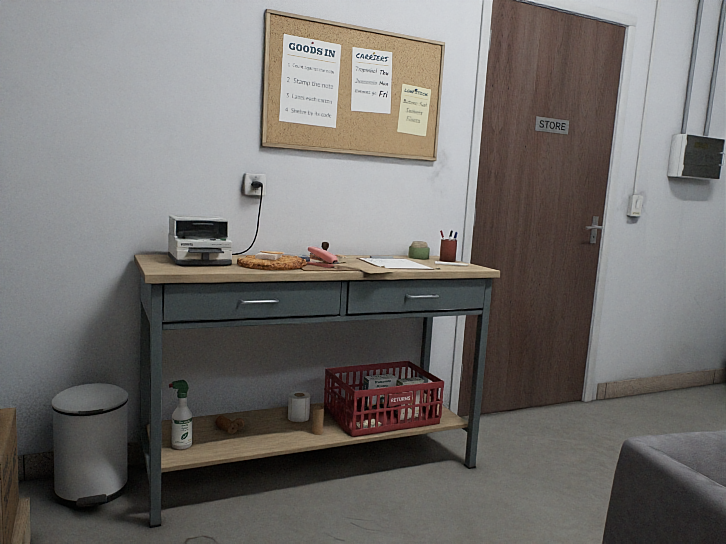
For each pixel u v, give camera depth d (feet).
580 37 9.684
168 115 7.173
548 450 8.806
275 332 8.213
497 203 9.499
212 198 7.555
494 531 6.596
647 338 11.558
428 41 8.428
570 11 9.476
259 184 7.463
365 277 6.840
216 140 7.462
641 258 11.125
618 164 10.427
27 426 7.052
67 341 7.091
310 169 8.054
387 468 7.944
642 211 10.937
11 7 6.330
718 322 12.438
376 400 8.244
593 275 10.669
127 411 7.523
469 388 9.858
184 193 7.398
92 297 7.133
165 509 6.658
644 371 11.675
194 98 7.270
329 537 6.305
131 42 6.875
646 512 3.299
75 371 7.183
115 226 7.116
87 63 6.718
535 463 8.349
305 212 8.122
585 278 10.596
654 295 11.446
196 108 7.298
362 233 8.545
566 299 10.479
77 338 7.134
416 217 8.889
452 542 6.343
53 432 6.638
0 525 4.523
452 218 9.168
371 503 7.036
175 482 7.260
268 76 7.560
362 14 8.020
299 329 8.361
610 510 3.617
